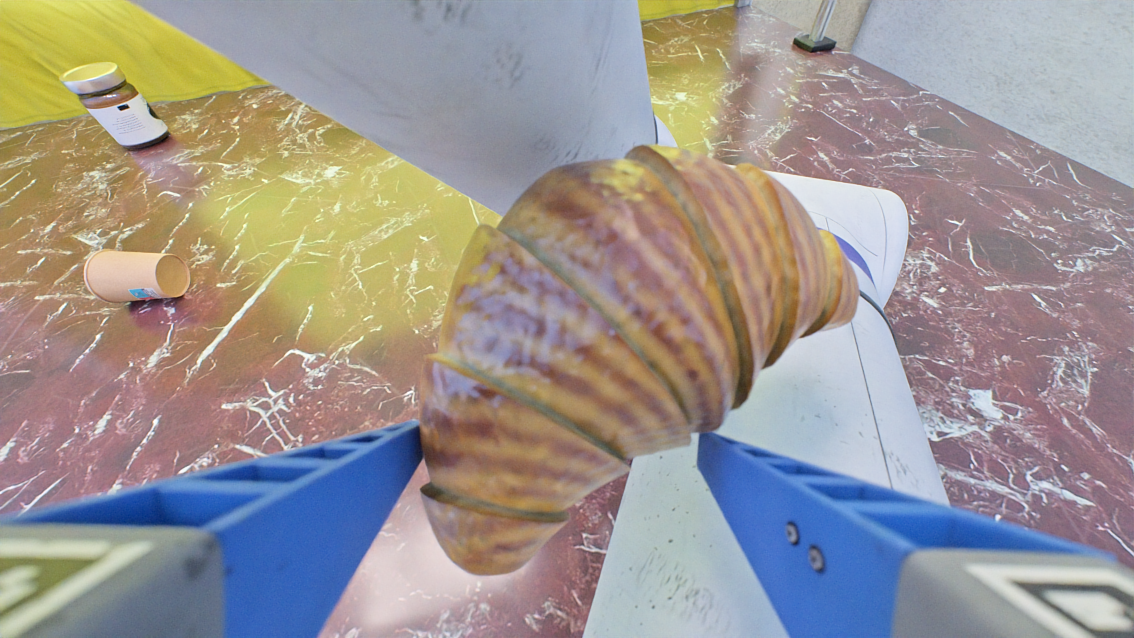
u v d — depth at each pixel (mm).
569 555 322
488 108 98
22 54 727
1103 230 523
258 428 395
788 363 180
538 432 84
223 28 67
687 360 83
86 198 636
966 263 496
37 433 400
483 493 93
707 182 92
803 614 67
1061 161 614
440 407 93
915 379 405
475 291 92
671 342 83
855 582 56
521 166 130
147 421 404
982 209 555
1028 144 644
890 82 786
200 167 680
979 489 342
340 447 84
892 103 737
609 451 91
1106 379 399
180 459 379
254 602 51
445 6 70
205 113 797
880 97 752
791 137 680
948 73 1260
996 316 448
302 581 61
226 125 765
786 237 98
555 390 84
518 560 98
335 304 488
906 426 167
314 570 64
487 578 314
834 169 622
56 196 641
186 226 587
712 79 819
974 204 562
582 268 86
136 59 778
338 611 305
